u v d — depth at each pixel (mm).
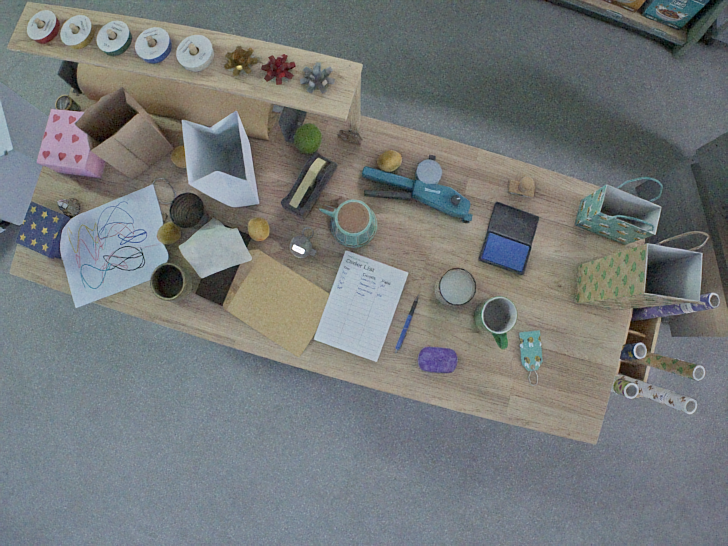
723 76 2330
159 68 1058
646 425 2185
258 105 1257
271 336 1322
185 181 1358
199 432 2184
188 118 1340
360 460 2176
